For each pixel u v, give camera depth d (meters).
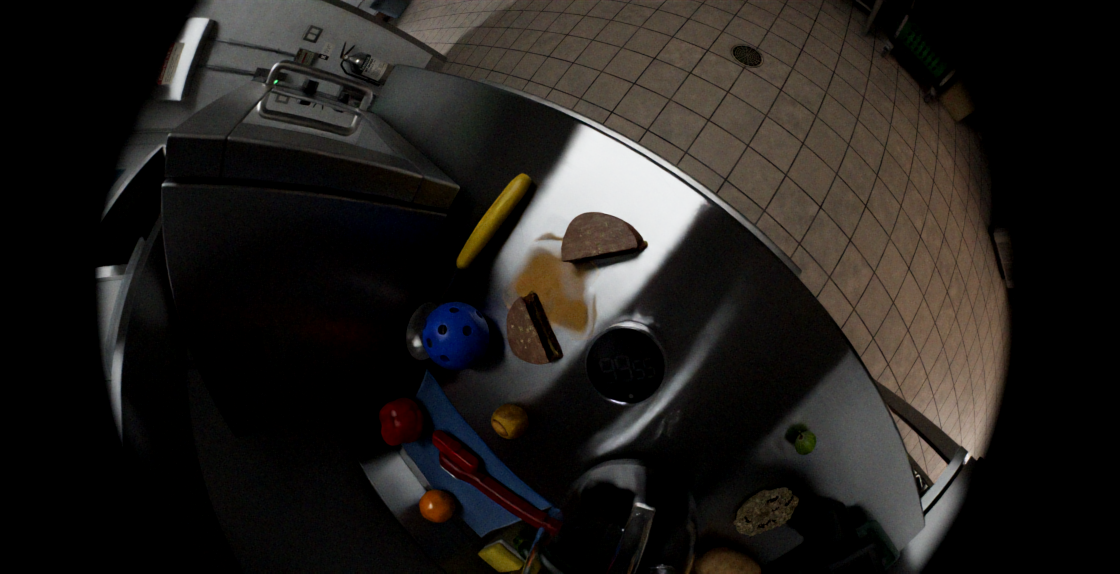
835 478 0.115
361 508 0.313
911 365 0.400
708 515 0.182
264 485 0.185
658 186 0.200
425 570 0.278
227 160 0.064
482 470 0.319
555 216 0.244
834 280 0.682
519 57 1.293
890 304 0.509
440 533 0.349
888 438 0.083
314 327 0.218
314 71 0.209
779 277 0.159
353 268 0.226
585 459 0.244
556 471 0.262
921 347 0.363
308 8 0.457
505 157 0.267
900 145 0.347
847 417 0.120
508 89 0.324
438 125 0.321
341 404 0.329
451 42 1.613
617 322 0.224
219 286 0.095
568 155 0.234
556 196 0.243
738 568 0.124
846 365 0.126
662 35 0.896
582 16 1.073
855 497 0.091
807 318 0.148
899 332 0.470
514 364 0.276
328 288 0.211
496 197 0.275
